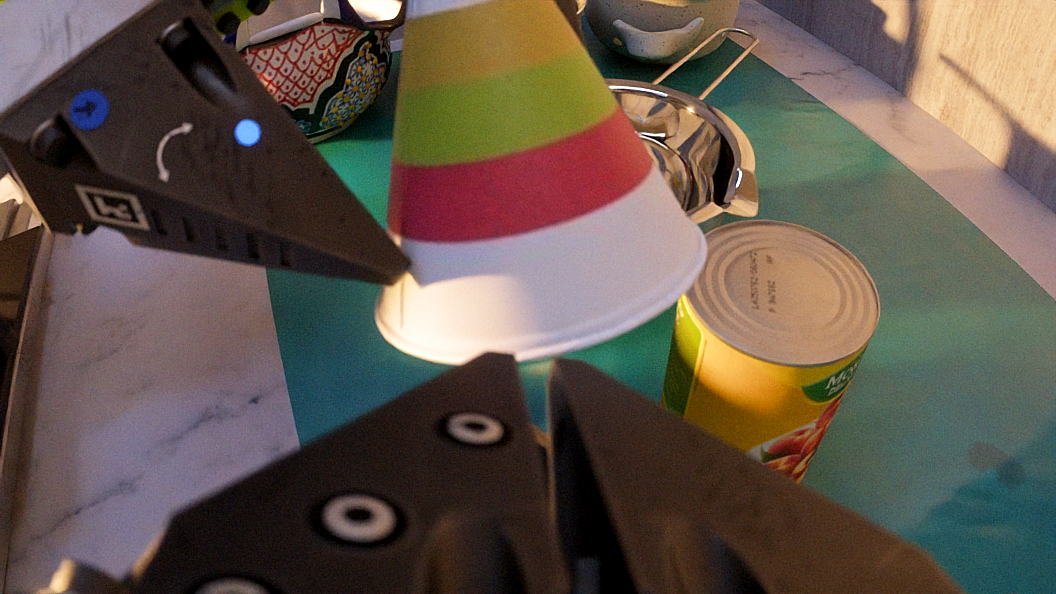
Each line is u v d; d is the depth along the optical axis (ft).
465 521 0.184
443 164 0.385
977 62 1.549
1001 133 1.552
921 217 1.429
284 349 1.196
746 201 1.089
